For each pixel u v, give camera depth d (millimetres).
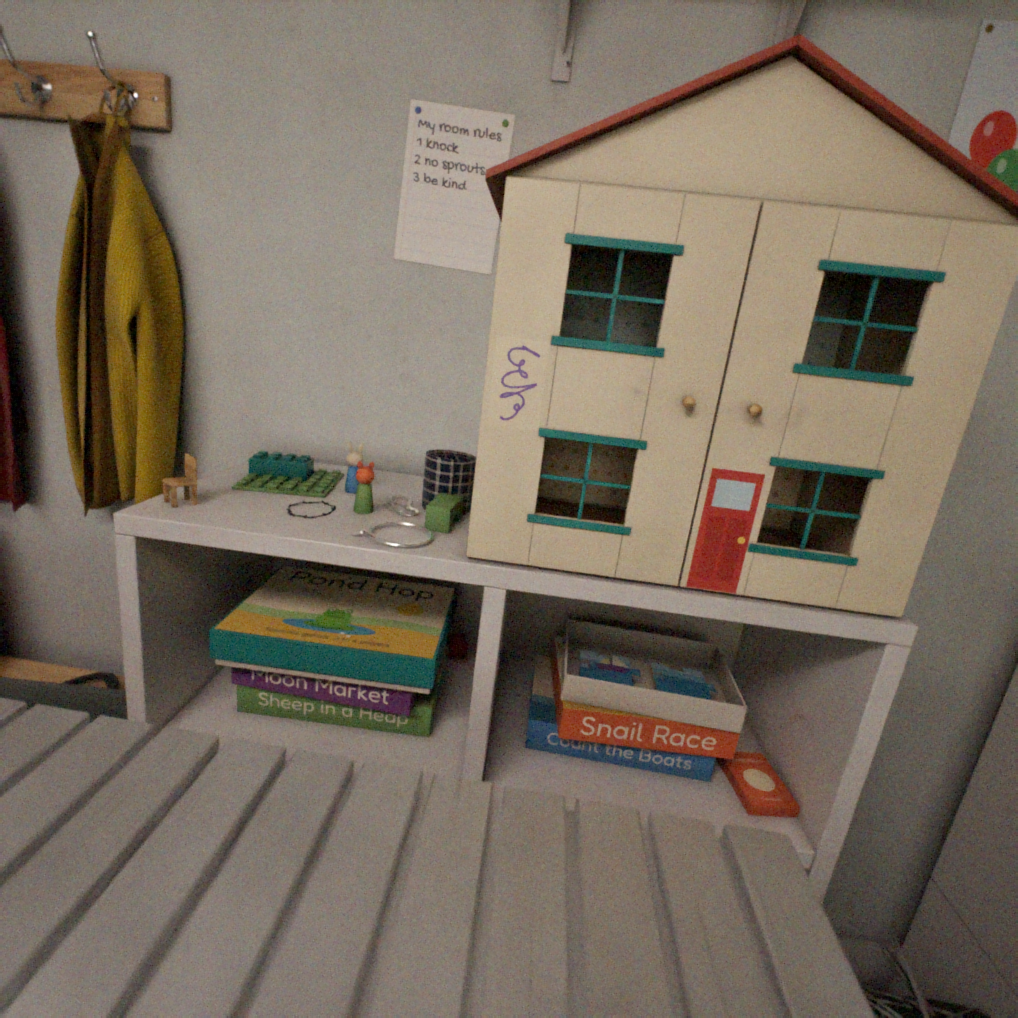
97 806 355
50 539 1017
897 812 998
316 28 771
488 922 324
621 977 292
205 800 368
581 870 350
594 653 798
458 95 776
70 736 417
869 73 726
